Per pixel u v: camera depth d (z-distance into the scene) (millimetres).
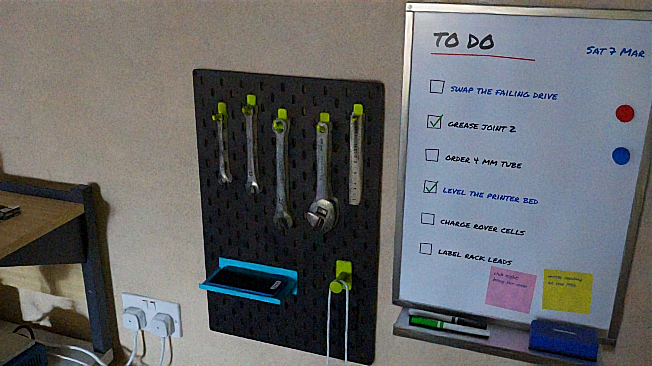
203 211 1261
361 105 1072
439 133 1047
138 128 1265
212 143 1202
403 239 1133
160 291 1388
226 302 1318
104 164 1324
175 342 1422
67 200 1325
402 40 1030
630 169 965
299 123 1127
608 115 950
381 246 1166
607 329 1059
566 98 962
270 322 1296
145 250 1364
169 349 1436
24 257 1194
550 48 947
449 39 992
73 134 1326
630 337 1063
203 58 1164
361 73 1071
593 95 948
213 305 1332
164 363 1456
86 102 1288
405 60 1023
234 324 1330
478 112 1014
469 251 1098
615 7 911
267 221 1218
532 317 1098
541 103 977
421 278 1146
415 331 1093
